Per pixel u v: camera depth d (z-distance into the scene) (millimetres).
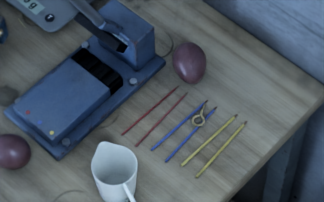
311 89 1532
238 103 1516
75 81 1497
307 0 1412
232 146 1469
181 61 1503
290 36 1517
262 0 1505
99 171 1402
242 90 1531
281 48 1563
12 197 1418
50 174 1441
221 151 1464
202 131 1486
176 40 1591
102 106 1497
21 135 1483
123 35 1475
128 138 1479
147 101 1519
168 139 1477
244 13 1574
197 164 1451
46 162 1454
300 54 1532
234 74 1550
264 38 1582
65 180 1435
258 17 1550
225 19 1617
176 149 1463
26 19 1620
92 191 1424
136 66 1521
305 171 1807
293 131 1514
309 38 1480
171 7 1633
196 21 1615
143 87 1535
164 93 1528
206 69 1556
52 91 1486
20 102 1474
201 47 1582
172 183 1432
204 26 1609
